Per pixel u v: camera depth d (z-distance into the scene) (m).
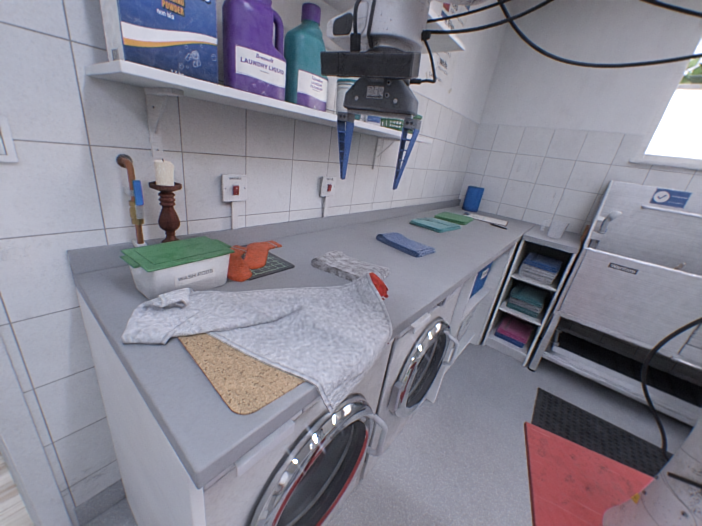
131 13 0.533
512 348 2.081
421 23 0.364
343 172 0.475
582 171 2.093
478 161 2.516
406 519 1.096
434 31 0.422
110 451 0.945
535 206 2.318
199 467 0.345
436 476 1.259
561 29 2.014
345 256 1.006
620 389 1.726
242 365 0.499
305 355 0.537
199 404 0.423
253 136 0.954
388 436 1.262
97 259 0.726
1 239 0.607
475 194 2.390
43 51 0.566
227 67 0.723
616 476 0.537
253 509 0.627
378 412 1.046
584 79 1.991
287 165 1.097
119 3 0.517
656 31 1.749
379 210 1.660
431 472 1.272
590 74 1.968
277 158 1.053
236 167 0.946
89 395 0.840
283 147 1.056
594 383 1.981
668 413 1.611
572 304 1.760
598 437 1.561
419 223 1.674
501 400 1.721
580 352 1.976
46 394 0.759
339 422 0.702
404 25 0.354
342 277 0.889
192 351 0.513
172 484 0.445
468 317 1.980
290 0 0.901
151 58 0.577
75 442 0.854
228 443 0.376
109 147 0.689
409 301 0.807
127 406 0.576
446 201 2.411
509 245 1.603
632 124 1.891
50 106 0.597
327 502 0.865
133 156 0.730
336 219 1.392
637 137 1.885
